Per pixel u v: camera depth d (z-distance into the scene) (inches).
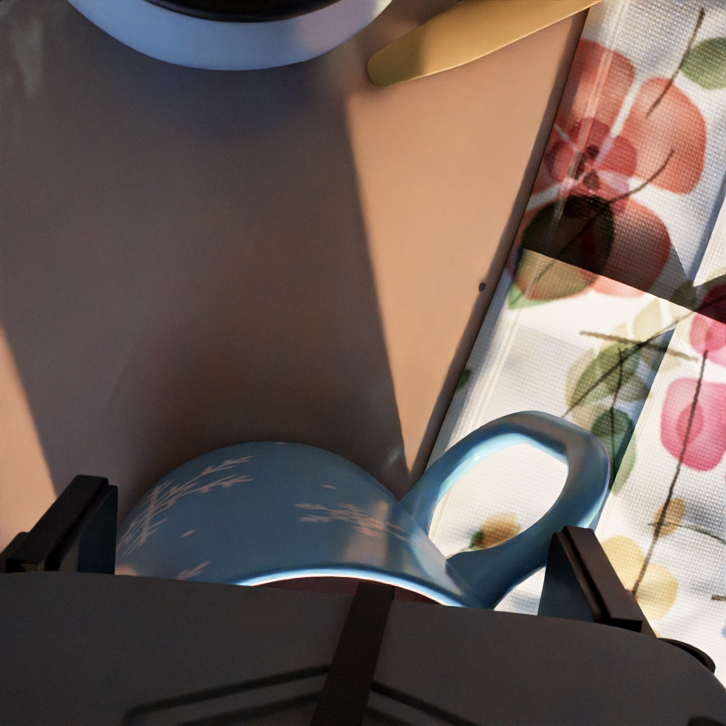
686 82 11.43
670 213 11.66
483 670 4.26
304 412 11.17
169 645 4.11
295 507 7.93
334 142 10.74
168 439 10.89
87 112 10.15
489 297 11.42
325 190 10.81
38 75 9.99
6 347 10.36
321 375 11.14
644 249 11.67
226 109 10.44
